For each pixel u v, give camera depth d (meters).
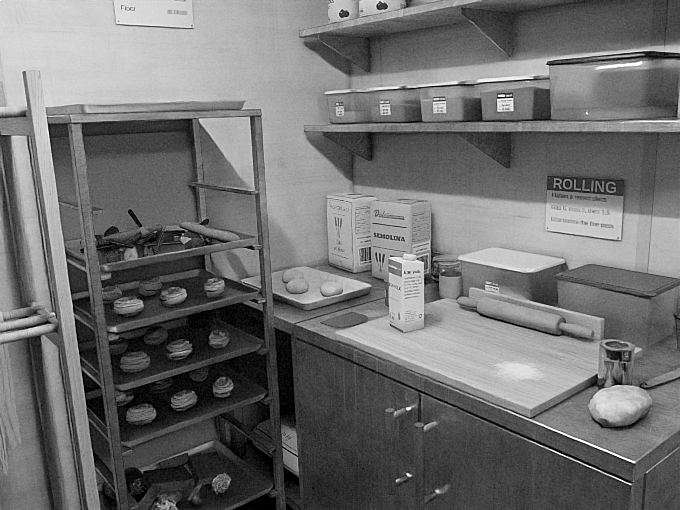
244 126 2.259
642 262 1.721
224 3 2.140
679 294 1.660
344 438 1.748
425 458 1.497
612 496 1.122
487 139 1.909
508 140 1.974
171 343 1.877
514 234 2.035
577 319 1.617
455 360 1.484
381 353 1.565
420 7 1.831
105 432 1.808
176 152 2.095
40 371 1.887
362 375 1.635
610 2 1.671
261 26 2.242
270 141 2.337
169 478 2.017
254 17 2.219
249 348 1.911
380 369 1.572
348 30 2.159
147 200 2.057
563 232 1.887
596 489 1.145
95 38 1.896
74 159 1.502
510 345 1.564
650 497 1.142
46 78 1.827
